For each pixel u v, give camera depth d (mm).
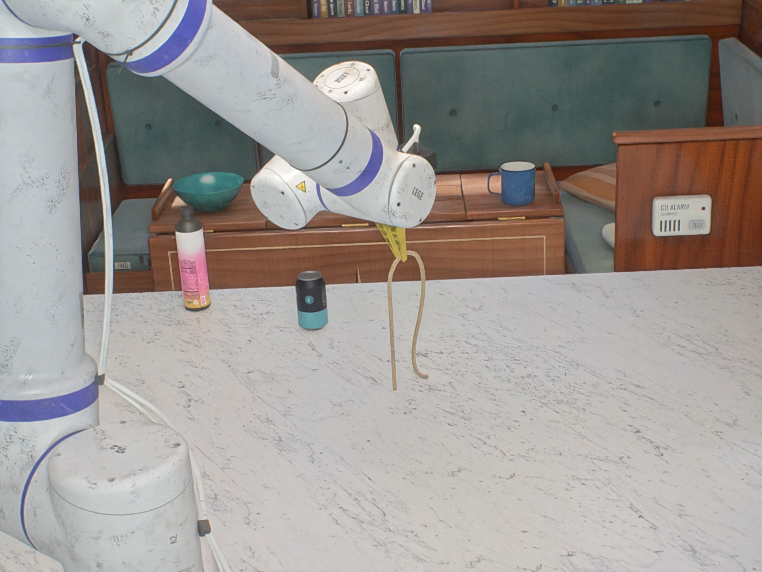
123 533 1383
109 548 1388
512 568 1671
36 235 1426
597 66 4071
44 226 1428
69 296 1475
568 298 2508
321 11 4128
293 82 1512
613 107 4137
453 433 2019
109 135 4136
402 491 1864
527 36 4125
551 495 1834
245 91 1456
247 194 3214
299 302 2403
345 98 1820
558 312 2446
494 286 2585
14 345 1455
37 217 1421
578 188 3932
